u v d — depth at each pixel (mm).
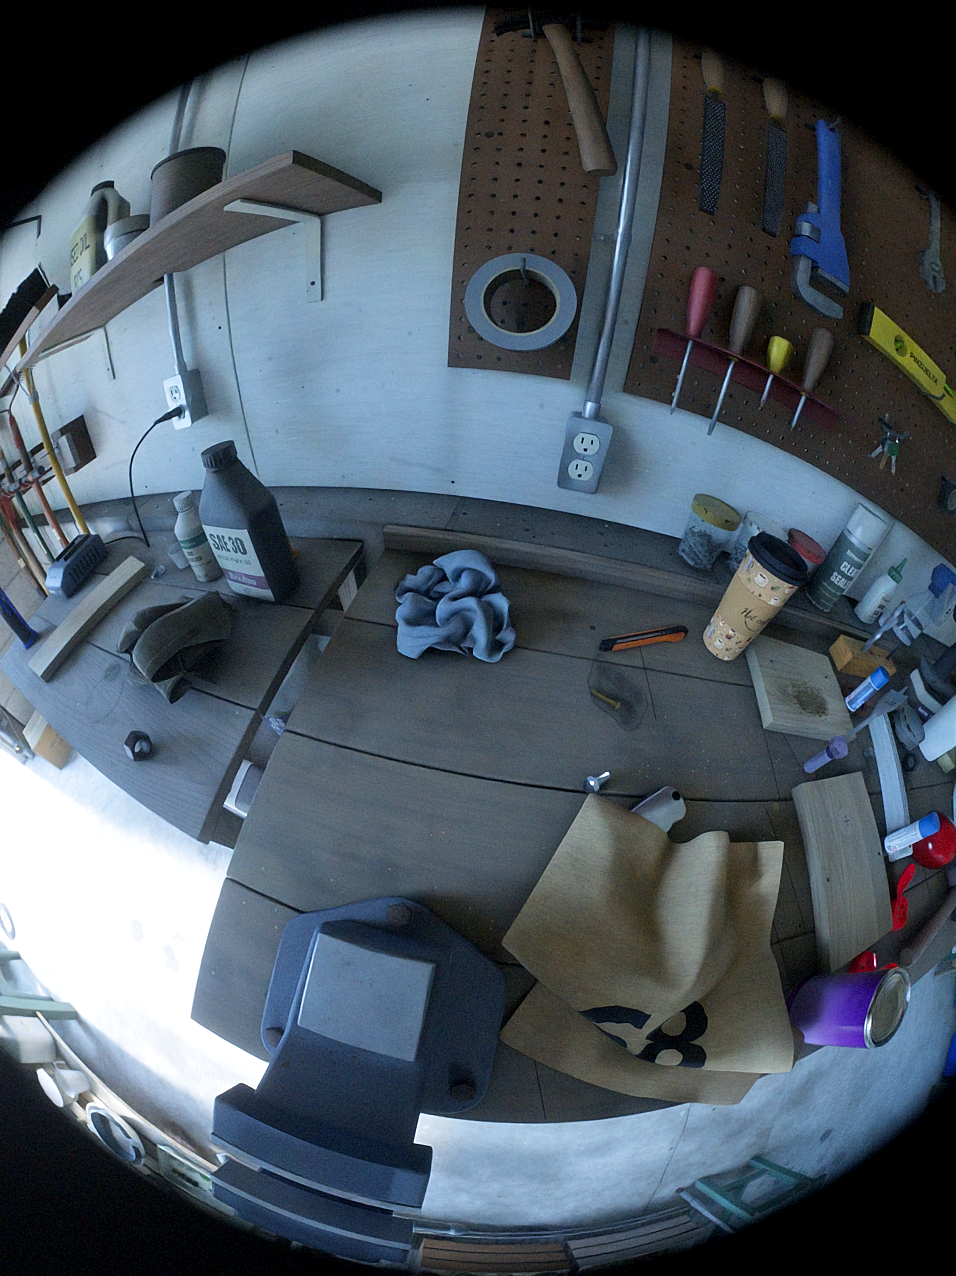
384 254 267
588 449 415
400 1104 72
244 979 154
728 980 166
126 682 308
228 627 337
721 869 207
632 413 405
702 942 169
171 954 569
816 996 114
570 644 409
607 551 488
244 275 260
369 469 531
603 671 387
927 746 299
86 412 382
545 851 260
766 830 265
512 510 540
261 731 701
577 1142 309
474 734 327
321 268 274
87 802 798
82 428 400
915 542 367
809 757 319
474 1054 136
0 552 545
